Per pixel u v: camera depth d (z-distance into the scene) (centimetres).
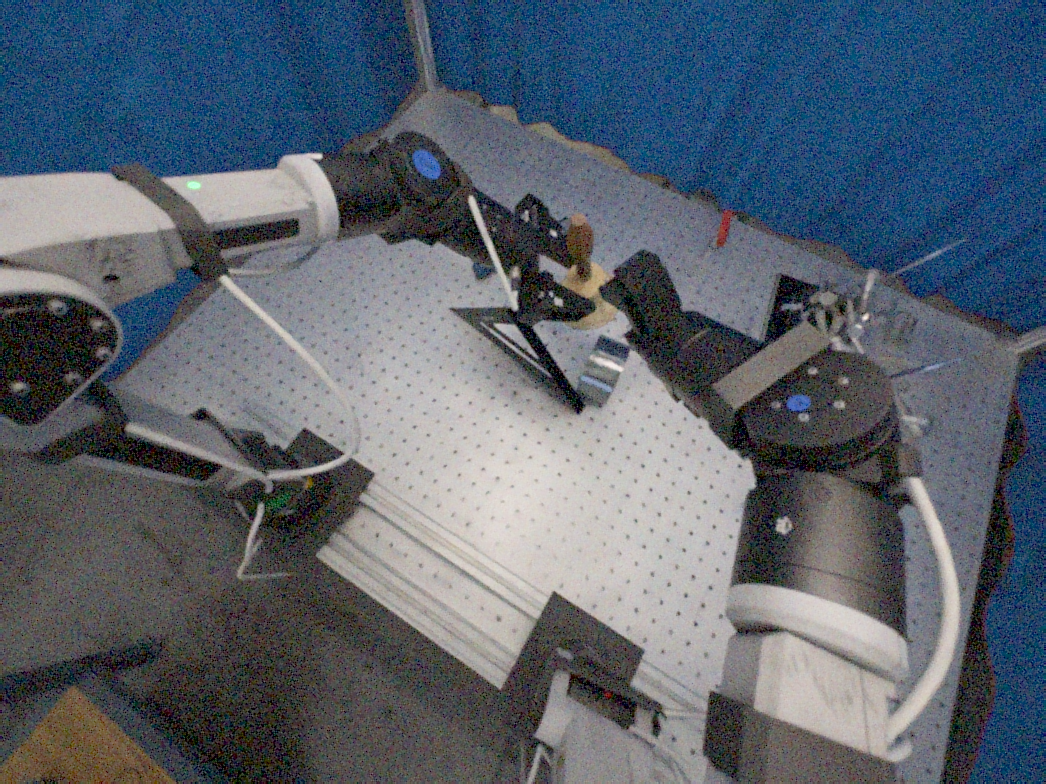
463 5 76.8
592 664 40.3
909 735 50.9
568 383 62.4
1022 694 49.7
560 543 58.1
